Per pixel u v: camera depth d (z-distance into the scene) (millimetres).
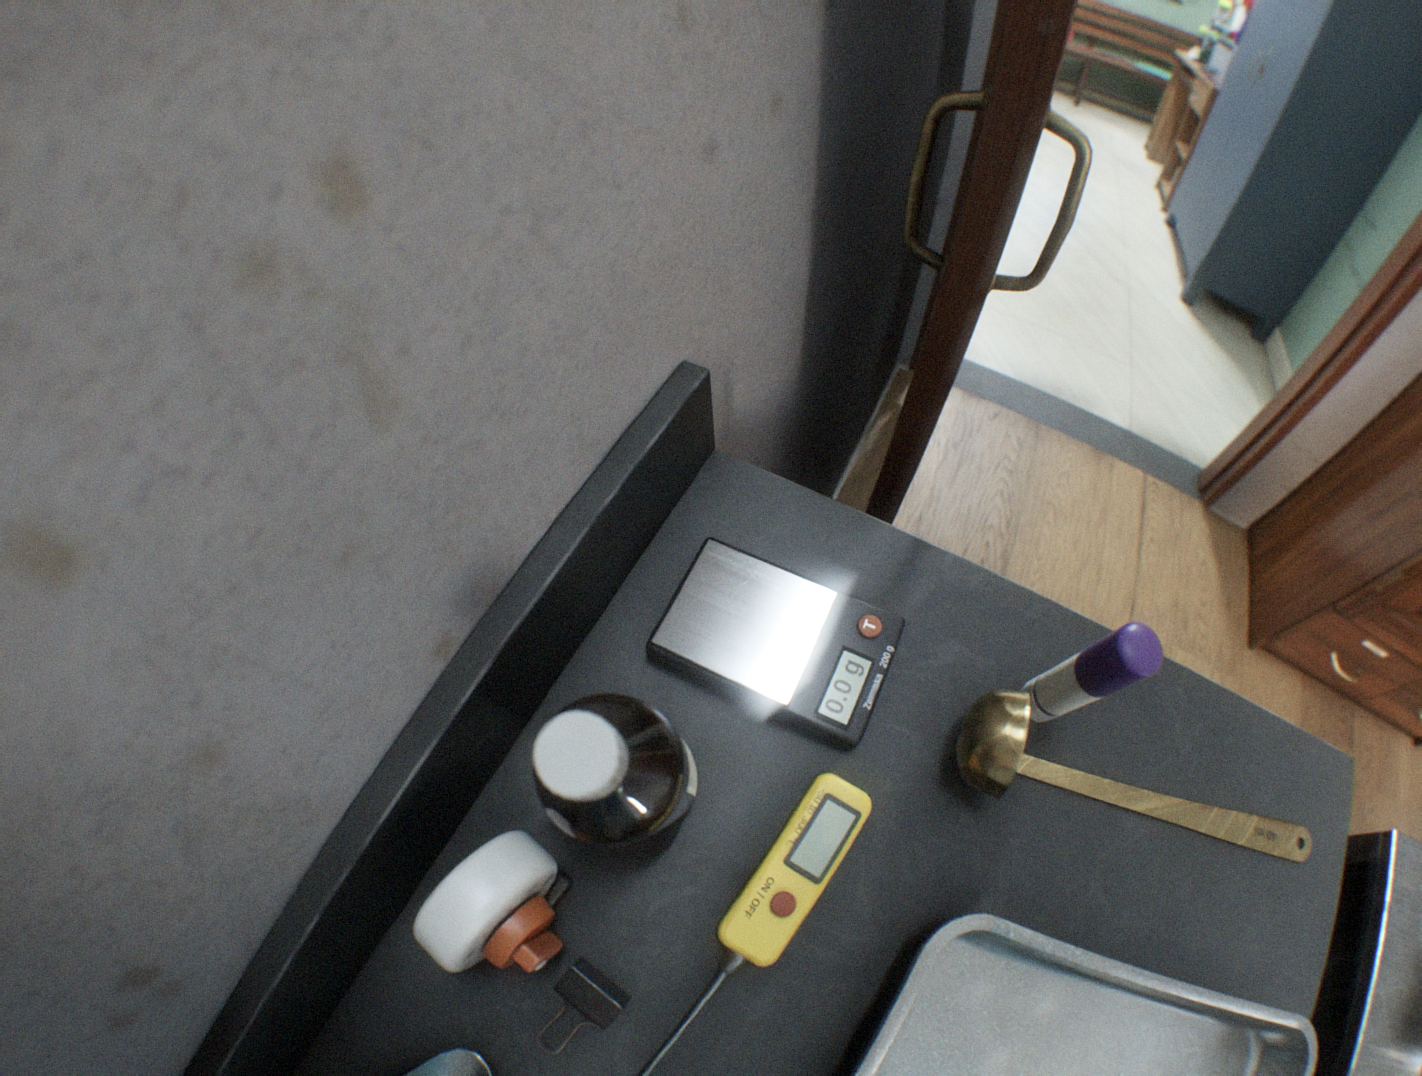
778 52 239
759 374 443
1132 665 172
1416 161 570
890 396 1474
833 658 270
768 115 264
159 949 118
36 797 77
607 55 152
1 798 68
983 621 286
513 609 240
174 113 64
